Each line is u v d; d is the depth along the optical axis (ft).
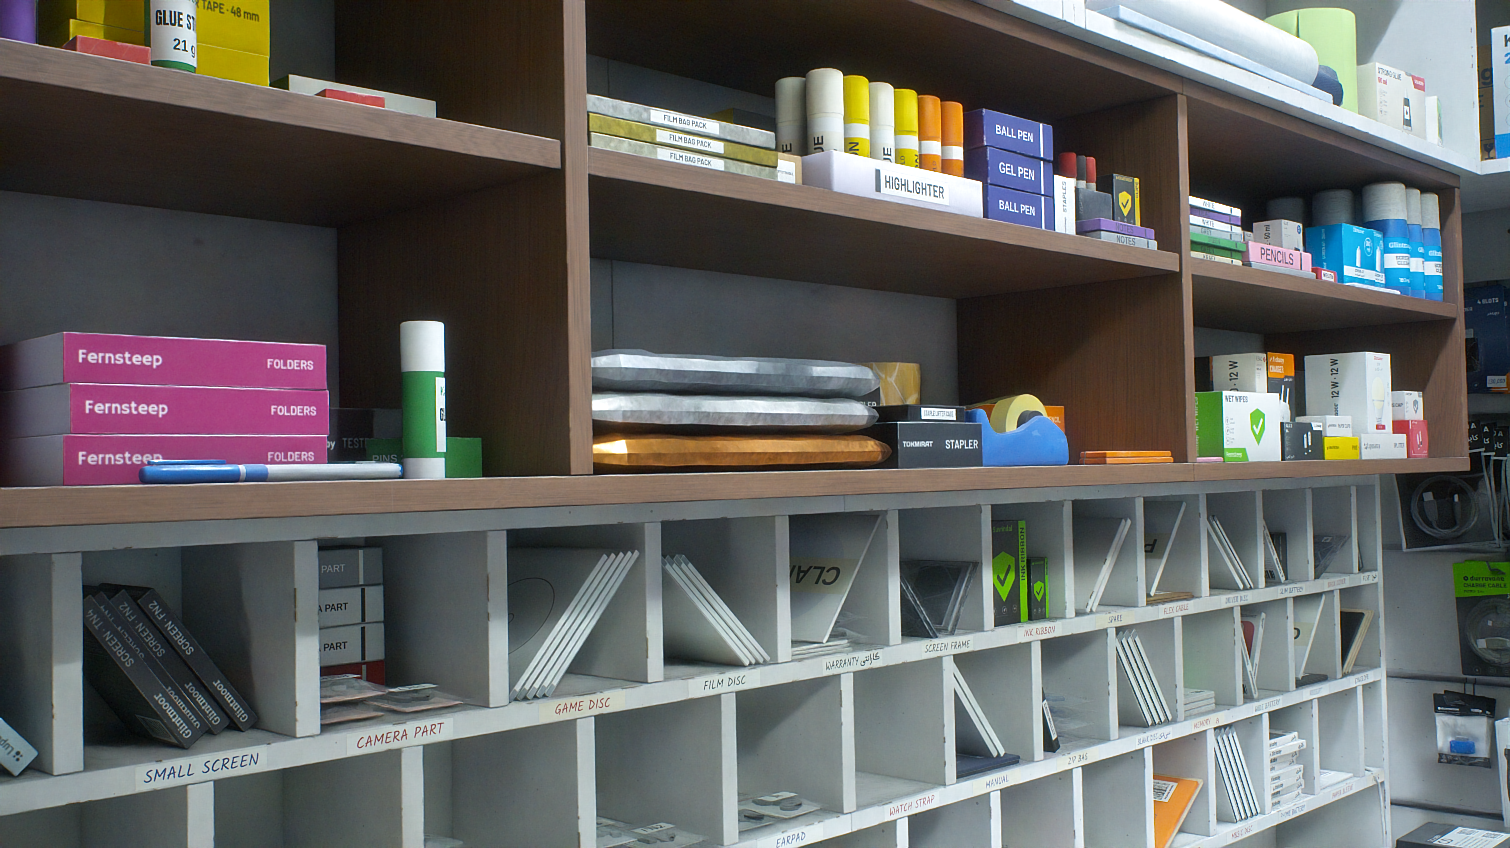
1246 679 5.608
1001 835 4.871
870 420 3.574
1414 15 6.462
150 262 3.149
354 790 3.079
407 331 2.781
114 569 3.056
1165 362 4.601
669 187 3.051
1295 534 5.991
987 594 4.382
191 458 2.450
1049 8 3.954
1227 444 4.843
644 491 2.953
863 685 4.430
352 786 3.085
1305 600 6.161
